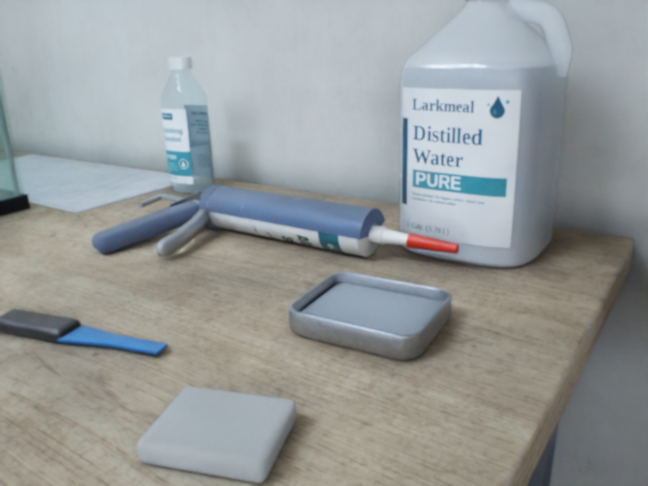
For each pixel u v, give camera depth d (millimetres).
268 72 884
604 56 619
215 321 477
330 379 390
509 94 503
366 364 407
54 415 358
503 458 310
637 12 589
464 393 369
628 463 738
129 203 845
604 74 625
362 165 838
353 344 420
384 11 749
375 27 763
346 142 842
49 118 1262
